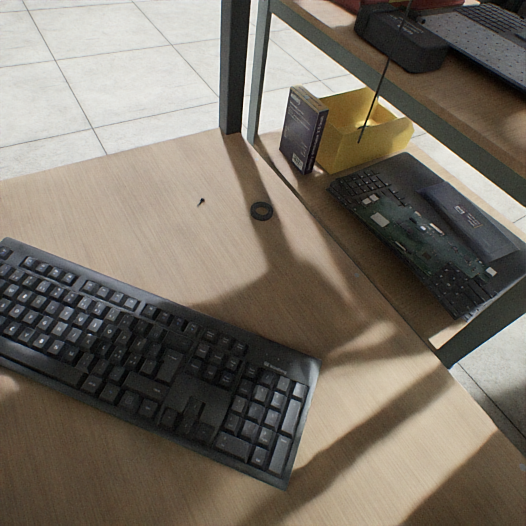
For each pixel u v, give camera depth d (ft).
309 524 1.158
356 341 1.566
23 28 4.228
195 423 1.261
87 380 1.290
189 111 3.651
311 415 1.358
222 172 2.107
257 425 1.278
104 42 4.271
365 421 1.370
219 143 2.266
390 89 1.553
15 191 1.825
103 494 1.136
